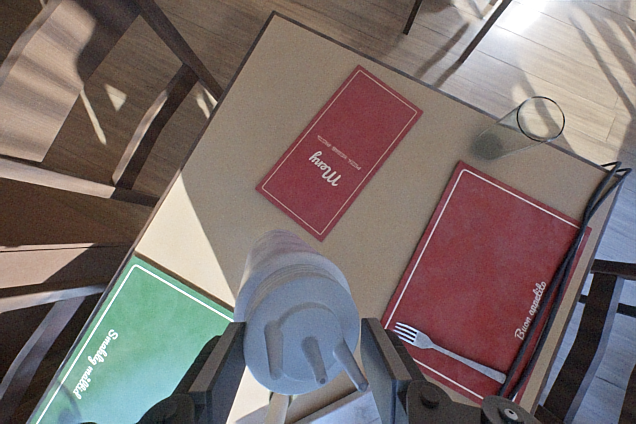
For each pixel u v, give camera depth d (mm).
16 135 324
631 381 717
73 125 1179
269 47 419
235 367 83
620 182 387
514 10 1246
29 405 766
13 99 309
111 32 369
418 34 1231
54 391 354
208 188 392
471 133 402
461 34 1231
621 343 1069
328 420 338
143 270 373
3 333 728
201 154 398
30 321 790
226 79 1205
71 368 358
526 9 1247
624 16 1243
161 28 417
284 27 423
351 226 386
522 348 357
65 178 389
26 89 316
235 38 1229
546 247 377
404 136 397
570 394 440
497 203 385
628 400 708
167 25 423
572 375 453
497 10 953
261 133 402
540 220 382
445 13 1244
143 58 1217
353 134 397
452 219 382
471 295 369
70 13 320
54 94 345
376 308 372
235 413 356
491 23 1001
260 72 414
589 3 1250
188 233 384
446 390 359
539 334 363
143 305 368
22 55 301
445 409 57
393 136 397
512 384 355
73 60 348
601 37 1229
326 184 388
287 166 391
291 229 385
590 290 490
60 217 945
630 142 1169
